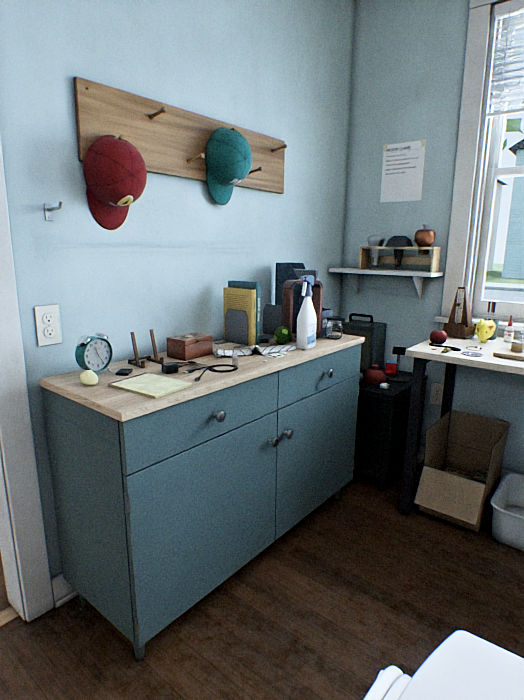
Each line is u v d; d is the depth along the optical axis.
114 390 1.135
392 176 2.233
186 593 1.251
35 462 1.275
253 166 1.789
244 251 1.852
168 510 1.148
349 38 2.210
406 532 1.792
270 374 1.401
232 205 1.757
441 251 2.144
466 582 1.518
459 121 1.981
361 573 1.561
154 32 1.375
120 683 1.148
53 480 1.301
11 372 1.186
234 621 1.352
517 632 1.314
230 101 1.664
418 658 1.229
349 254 2.459
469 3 1.888
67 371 1.328
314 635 1.304
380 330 2.234
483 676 0.446
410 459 1.848
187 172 1.538
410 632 1.316
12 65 1.088
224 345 1.675
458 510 1.766
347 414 1.866
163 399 1.072
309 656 1.235
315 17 1.977
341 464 1.895
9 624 1.323
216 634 1.304
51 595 1.376
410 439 1.833
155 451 1.084
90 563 1.235
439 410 2.282
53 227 1.231
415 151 2.140
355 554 1.659
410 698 0.424
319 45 2.031
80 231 1.293
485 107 1.921
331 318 1.793
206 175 1.602
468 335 1.961
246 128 1.751
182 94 1.493
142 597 1.122
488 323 1.831
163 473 1.115
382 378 2.090
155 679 1.161
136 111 1.352
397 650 1.255
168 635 1.298
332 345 1.696
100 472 1.103
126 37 1.307
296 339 1.630
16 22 1.079
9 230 1.128
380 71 2.181
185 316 1.656
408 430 1.832
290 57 1.888
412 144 2.144
